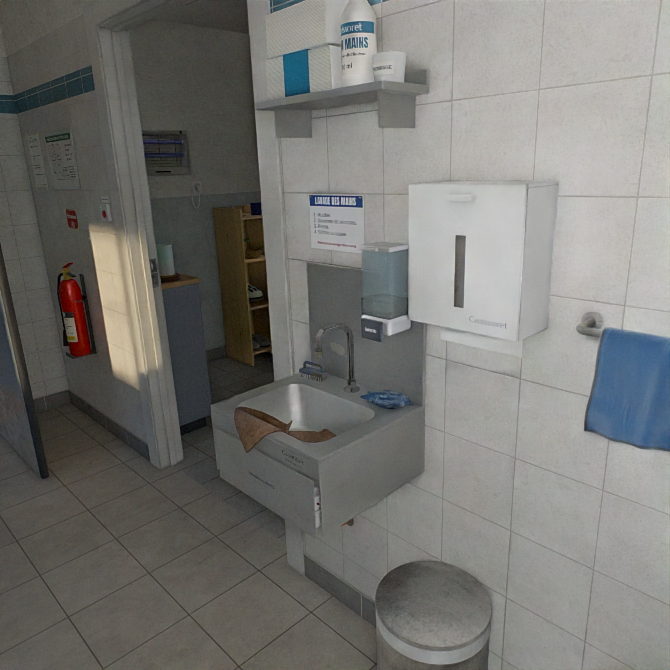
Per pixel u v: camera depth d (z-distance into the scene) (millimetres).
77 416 3539
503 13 1087
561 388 1178
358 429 1341
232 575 2101
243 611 1928
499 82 1124
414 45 1244
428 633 1216
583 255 1082
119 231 2559
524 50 1074
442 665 1209
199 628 1863
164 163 3806
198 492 2652
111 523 2441
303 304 1736
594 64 992
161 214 3959
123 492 2676
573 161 1055
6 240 3309
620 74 966
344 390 1568
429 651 1201
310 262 1651
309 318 1708
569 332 1138
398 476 1437
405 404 1457
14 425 2970
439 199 1133
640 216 994
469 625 1232
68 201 2961
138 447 3024
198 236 4197
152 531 2376
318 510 1520
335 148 1488
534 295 1096
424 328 1397
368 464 1338
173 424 2875
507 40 1093
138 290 2609
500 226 1049
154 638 1830
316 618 1887
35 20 2729
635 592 1163
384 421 1378
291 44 1348
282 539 2295
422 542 1594
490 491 1376
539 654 1382
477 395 1339
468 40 1151
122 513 2510
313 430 1622
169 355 2794
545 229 1077
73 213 2945
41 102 2917
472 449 1387
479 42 1135
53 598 2020
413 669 1231
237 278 4196
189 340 3130
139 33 3625
